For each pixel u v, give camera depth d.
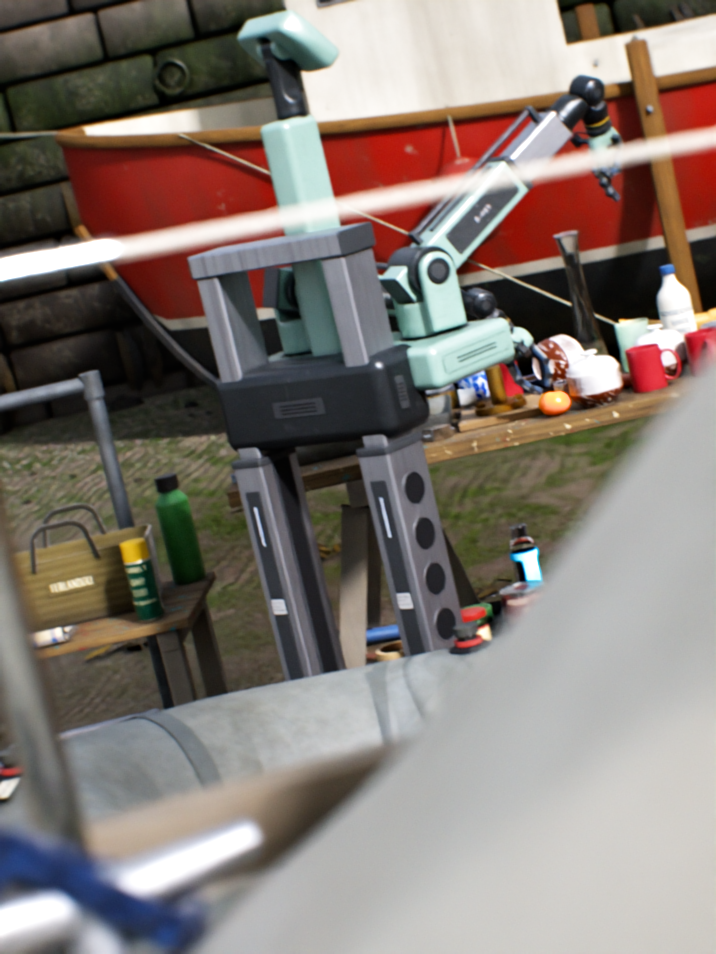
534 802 0.530
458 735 0.684
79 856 1.110
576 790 0.505
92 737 4.464
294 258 5.248
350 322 5.207
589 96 5.522
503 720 0.621
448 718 0.747
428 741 0.761
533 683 0.613
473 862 0.547
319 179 5.388
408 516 5.261
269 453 5.487
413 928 0.562
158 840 1.262
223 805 1.273
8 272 1.171
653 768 0.467
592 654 0.565
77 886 1.079
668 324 6.202
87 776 4.299
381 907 0.614
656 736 0.477
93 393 6.557
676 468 0.614
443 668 4.630
